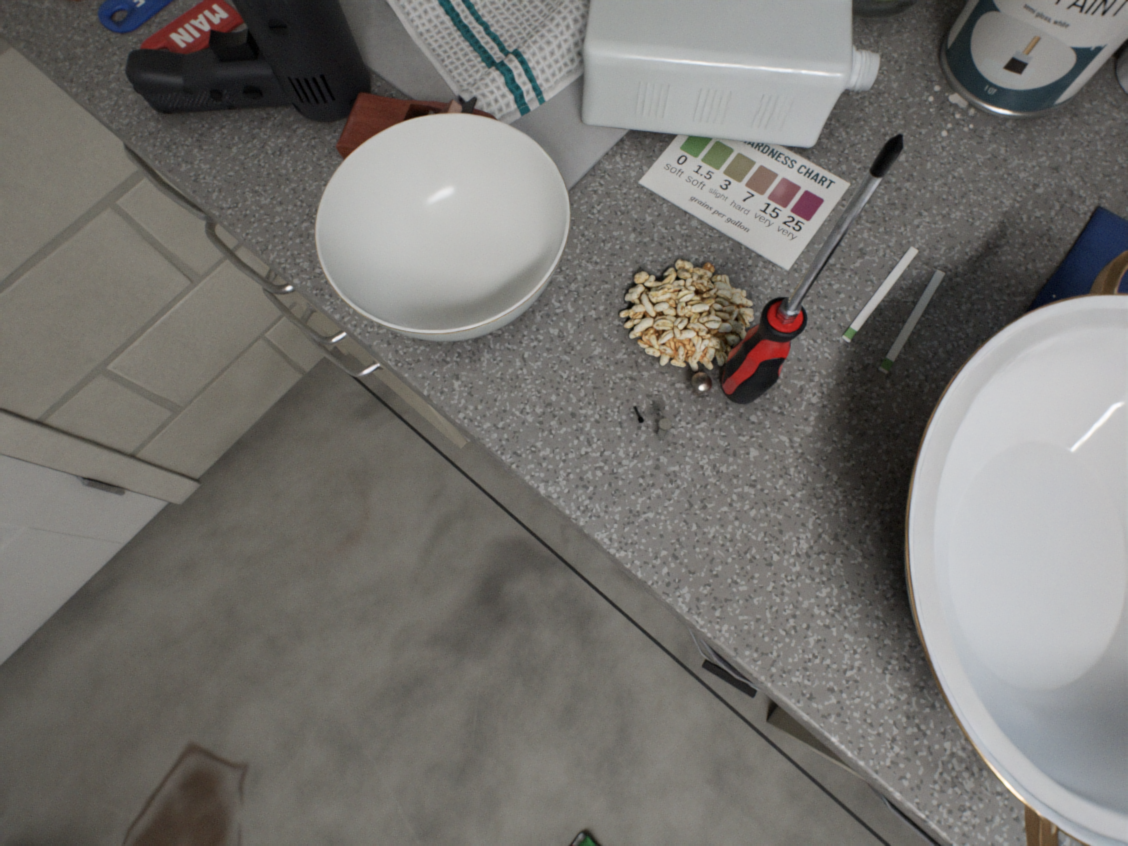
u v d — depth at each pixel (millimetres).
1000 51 445
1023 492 384
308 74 452
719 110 446
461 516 1309
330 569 1285
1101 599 365
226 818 1154
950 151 473
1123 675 346
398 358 436
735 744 1165
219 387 1221
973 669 350
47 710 1220
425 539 1297
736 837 1120
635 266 452
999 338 334
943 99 488
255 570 1289
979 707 288
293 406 1395
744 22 421
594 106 457
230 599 1273
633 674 1207
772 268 448
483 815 1143
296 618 1257
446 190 440
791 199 463
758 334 340
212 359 1159
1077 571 370
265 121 502
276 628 1253
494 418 421
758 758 1157
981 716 287
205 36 527
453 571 1276
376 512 1317
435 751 1177
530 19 517
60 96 717
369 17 528
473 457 1346
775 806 1133
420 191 437
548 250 412
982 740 284
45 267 823
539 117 491
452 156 427
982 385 331
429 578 1273
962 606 368
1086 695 346
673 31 418
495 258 437
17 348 861
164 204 897
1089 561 371
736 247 454
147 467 1186
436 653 1229
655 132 487
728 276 447
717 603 381
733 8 424
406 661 1227
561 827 1133
